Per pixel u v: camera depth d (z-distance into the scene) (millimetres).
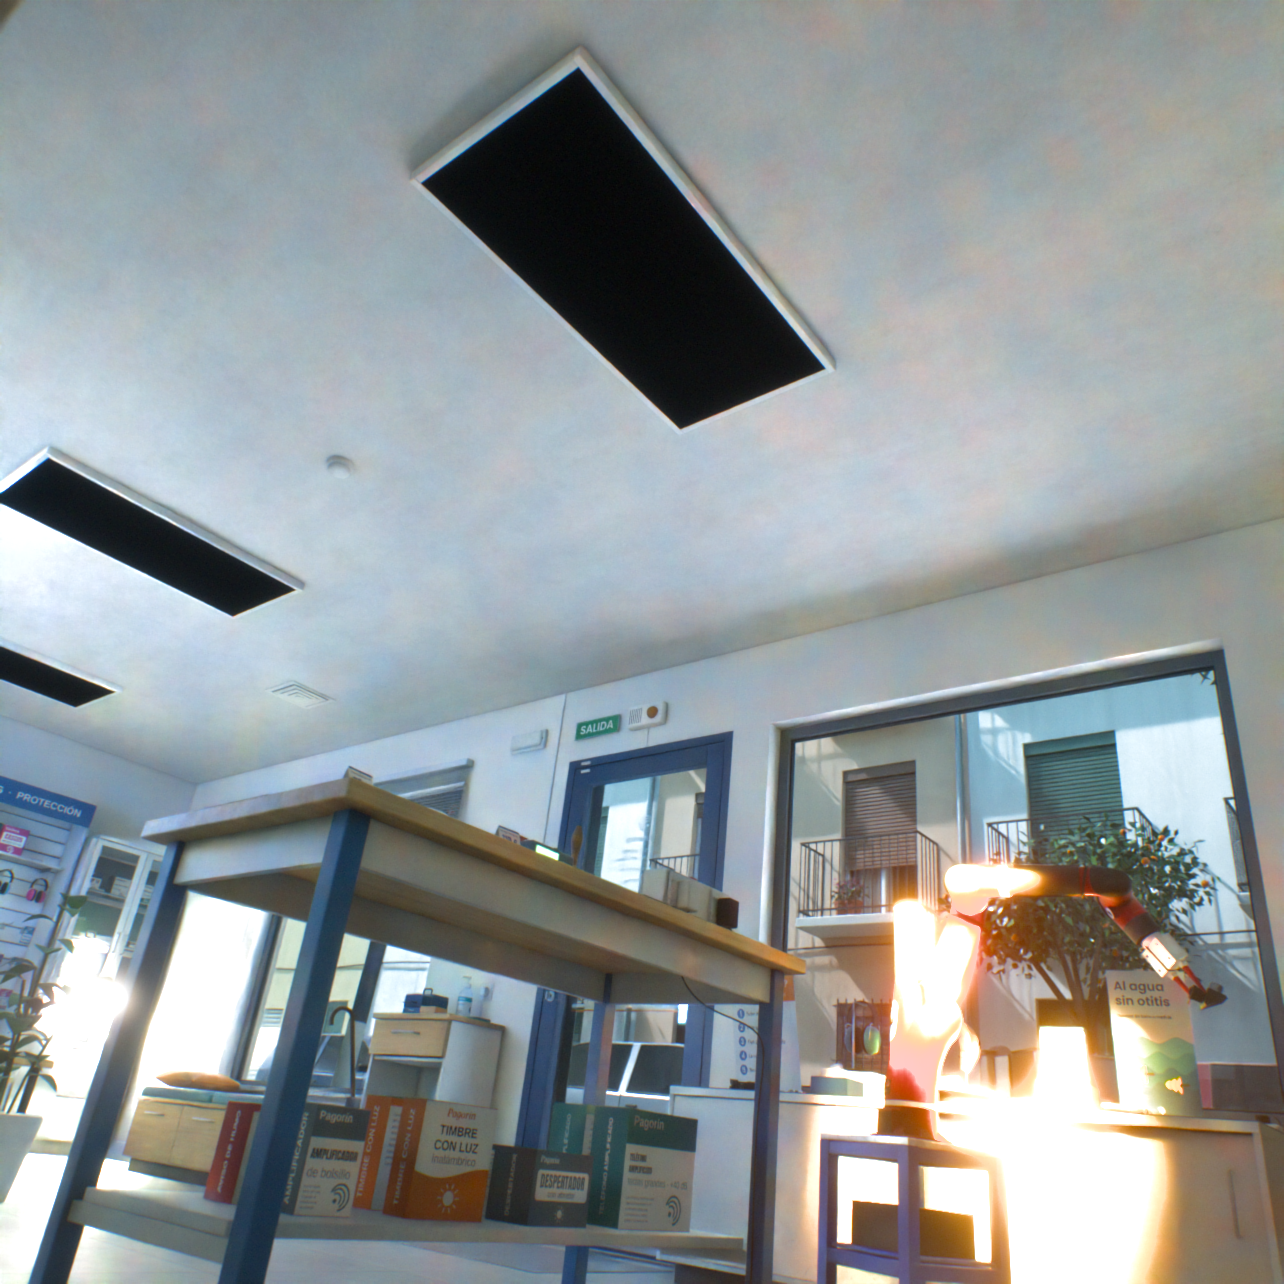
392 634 5161
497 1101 4716
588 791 5213
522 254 2823
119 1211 1561
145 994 1809
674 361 3140
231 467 3969
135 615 5272
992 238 2659
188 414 3692
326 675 5723
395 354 3293
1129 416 3200
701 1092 3453
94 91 2541
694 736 4880
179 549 4524
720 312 2940
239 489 4103
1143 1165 2610
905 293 2853
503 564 4422
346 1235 1528
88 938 6729
